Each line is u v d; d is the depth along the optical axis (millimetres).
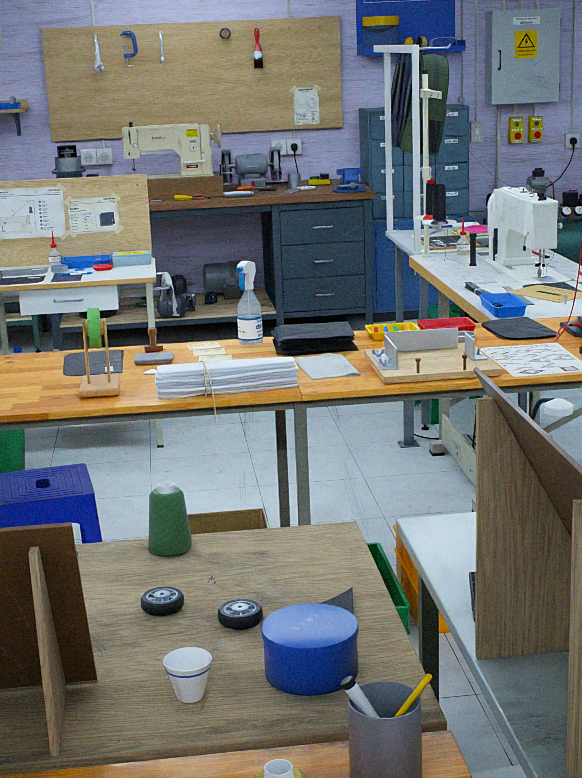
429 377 3027
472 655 1607
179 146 6549
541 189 7034
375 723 1285
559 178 7229
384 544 3955
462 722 2913
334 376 3103
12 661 1515
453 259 4656
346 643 1521
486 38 7015
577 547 1170
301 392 2985
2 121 6860
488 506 1536
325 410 5410
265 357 3330
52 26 6751
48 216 5102
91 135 6901
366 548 1957
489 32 6946
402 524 2047
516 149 7238
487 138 7200
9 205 5071
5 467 4700
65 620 1469
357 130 7100
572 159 7293
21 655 1508
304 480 3070
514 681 1538
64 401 2995
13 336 7081
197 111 6931
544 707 1476
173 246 7164
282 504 3641
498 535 1549
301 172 7130
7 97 6827
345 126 7086
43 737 1458
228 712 1495
